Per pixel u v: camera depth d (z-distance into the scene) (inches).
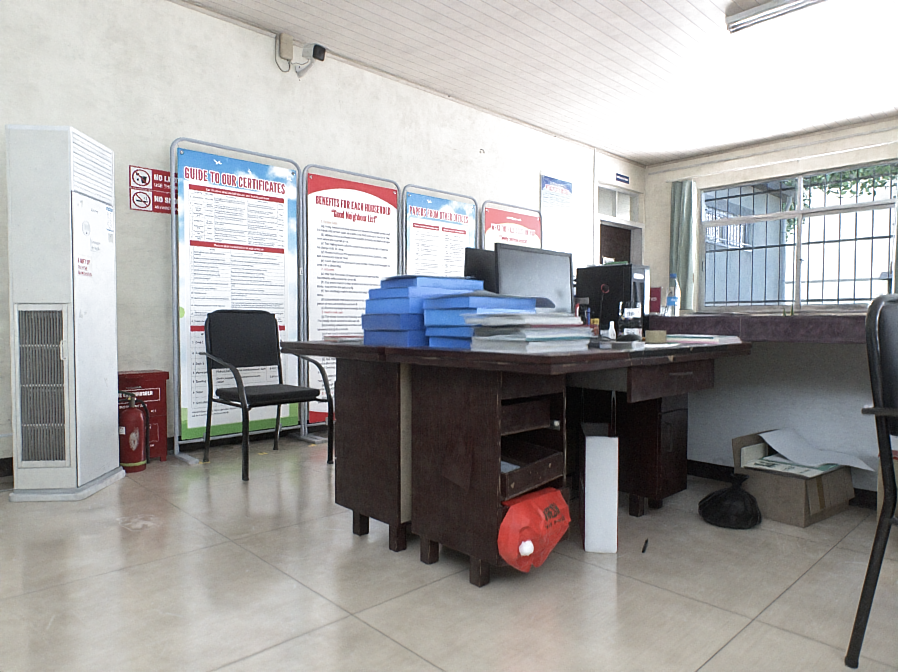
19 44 127.14
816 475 98.76
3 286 126.33
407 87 199.67
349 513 103.15
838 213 250.66
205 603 70.21
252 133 163.07
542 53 179.45
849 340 87.13
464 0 149.87
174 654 59.47
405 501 85.09
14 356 109.54
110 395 123.27
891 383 55.42
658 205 303.85
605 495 85.47
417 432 81.21
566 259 100.16
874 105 222.18
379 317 82.93
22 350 109.73
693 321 103.66
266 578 77.06
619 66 188.52
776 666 57.55
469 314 68.22
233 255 153.75
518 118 236.96
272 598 71.50
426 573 78.65
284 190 163.15
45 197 108.93
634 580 76.62
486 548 72.44
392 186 196.43
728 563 82.05
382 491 86.51
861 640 56.74
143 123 144.21
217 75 156.13
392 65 188.02
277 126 168.05
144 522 98.39
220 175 150.95
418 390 80.86
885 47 175.21
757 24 155.07
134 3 142.18
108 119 139.04
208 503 108.68
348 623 65.62
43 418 111.98
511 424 75.15
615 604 70.11
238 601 70.73
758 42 172.19
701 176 287.81
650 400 98.28
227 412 153.71
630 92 209.90
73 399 110.54
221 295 151.87
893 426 55.36
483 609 68.85
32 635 63.02
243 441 123.59
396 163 197.32
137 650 60.18
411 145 201.50
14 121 126.89
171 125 148.62
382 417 86.11
